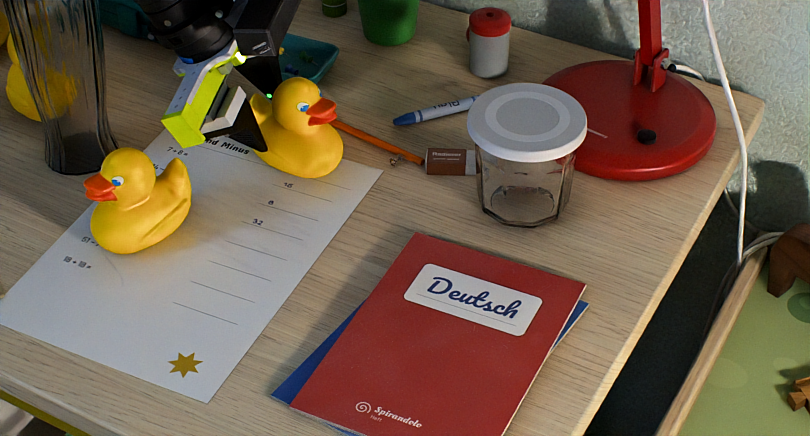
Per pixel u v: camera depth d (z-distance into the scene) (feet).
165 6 3.396
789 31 3.912
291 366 3.217
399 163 3.814
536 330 3.260
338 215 3.642
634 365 5.113
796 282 4.241
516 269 3.430
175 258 3.522
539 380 3.164
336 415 3.064
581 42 4.337
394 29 4.223
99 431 3.111
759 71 4.051
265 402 3.129
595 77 4.002
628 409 5.282
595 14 4.242
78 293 3.425
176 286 3.440
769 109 4.114
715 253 4.575
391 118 3.981
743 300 4.128
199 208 3.678
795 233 4.012
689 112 3.859
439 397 3.100
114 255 3.536
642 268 3.455
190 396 3.145
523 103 3.508
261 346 3.271
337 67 4.194
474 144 3.875
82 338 3.299
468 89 4.087
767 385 3.903
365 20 4.240
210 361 3.232
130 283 3.451
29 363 3.236
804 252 3.994
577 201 3.669
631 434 5.363
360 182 3.749
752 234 4.442
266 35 3.228
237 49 3.512
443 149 3.794
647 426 5.285
